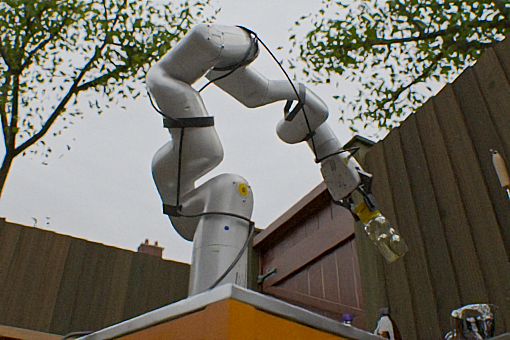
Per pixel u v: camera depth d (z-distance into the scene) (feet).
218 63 2.902
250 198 2.672
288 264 7.829
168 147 2.776
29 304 7.865
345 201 3.813
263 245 8.848
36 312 7.877
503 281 4.069
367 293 5.573
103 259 9.009
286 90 3.424
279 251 8.388
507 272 4.050
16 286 7.907
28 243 8.407
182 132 2.665
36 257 8.365
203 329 1.501
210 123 2.739
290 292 7.510
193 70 2.883
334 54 18.925
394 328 5.143
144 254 9.481
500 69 4.784
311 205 7.609
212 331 1.455
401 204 5.634
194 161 2.680
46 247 8.539
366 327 5.403
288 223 8.120
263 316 1.553
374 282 5.522
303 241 7.620
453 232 4.783
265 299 1.587
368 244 5.836
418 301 4.931
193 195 2.717
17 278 7.988
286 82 3.474
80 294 8.425
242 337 1.435
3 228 8.337
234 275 2.339
